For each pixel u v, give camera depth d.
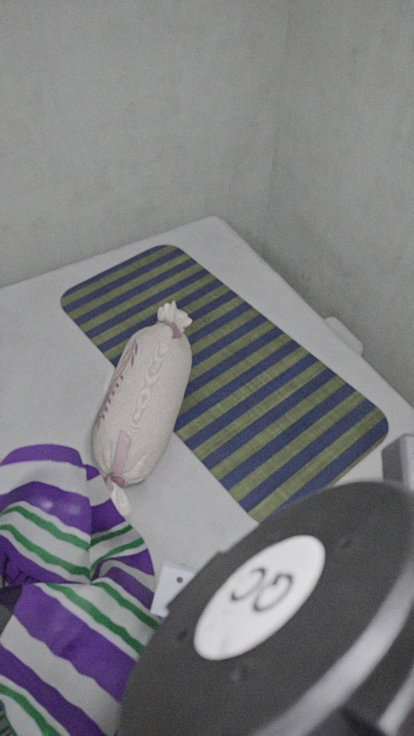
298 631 0.069
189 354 0.383
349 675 0.057
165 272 0.496
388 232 0.494
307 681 0.059
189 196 0.587
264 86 0.538
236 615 0.084
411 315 0.511
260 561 0.096
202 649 0.082
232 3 0.462
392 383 0.581
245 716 0.061
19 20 0.388
